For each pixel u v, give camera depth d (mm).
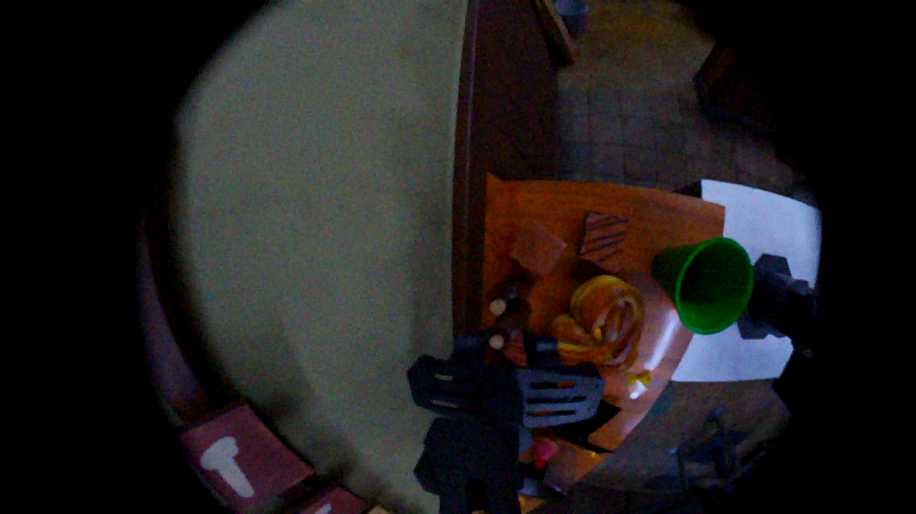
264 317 58
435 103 129
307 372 79
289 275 70
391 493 138
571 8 391
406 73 93
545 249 218
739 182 365
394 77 87
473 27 111
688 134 481
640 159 692
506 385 110
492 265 263
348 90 66
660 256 151
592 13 397
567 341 210
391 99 94
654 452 842
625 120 661
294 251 71
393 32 65
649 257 175
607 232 176
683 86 369
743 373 147
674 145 555
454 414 123
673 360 170
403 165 123
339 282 98
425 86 113
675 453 708
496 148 247
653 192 155
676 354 167
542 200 230
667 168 622
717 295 92
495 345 198
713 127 363
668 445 768
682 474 472
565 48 558
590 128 781
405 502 162
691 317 103
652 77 457
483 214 211
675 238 152
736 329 170
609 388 229
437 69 115
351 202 96
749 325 144
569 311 244
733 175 380
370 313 122
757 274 128
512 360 279
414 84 104
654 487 791
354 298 109
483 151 185
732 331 177
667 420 792
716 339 203
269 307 60
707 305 99
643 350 195
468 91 143
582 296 203
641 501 757
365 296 117
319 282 86
